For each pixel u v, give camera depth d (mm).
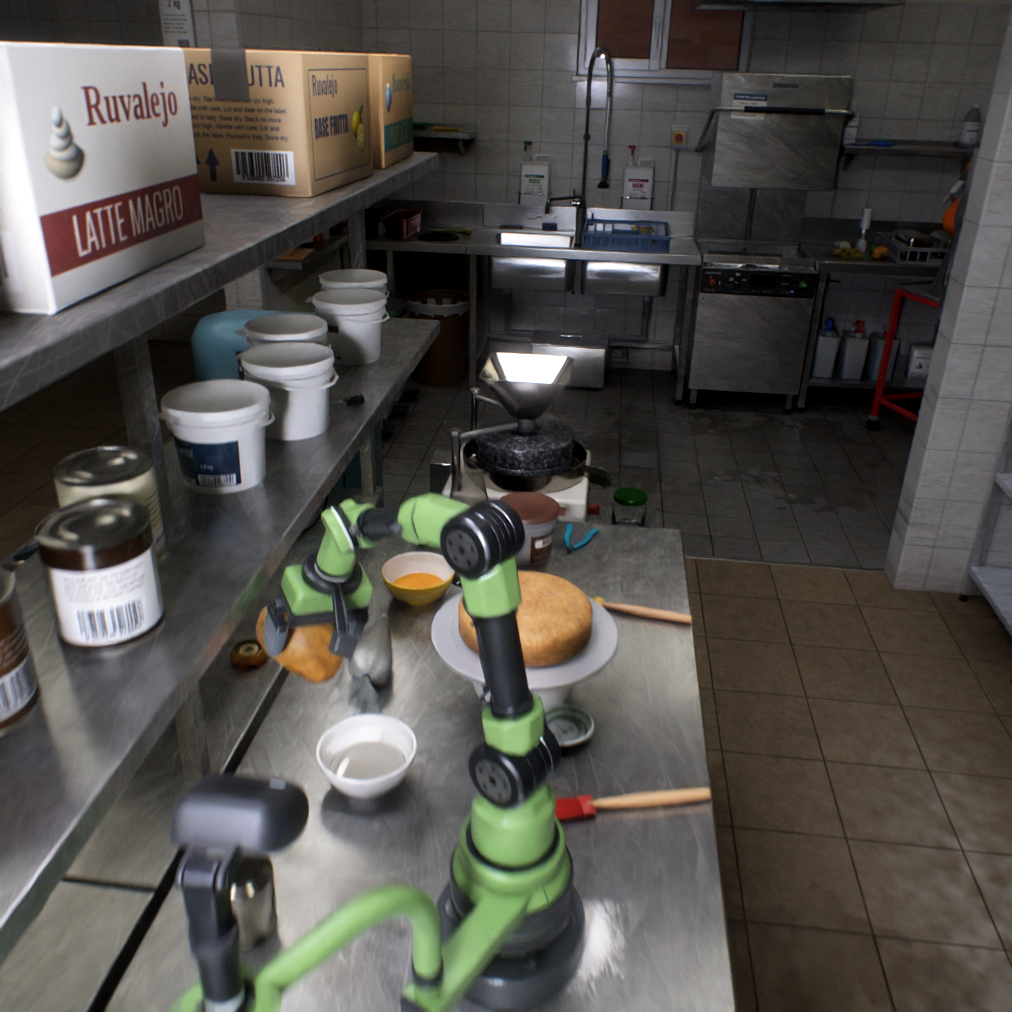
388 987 1036
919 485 3413
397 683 1537
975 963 2101
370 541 987
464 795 1308
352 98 1361
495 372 2328
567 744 1380
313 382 1340
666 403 5502
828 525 4091
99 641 869
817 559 3806
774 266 5581
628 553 1965
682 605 1782
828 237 5610
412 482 4387
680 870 1197
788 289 5040
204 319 2371
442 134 5344
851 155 5263
